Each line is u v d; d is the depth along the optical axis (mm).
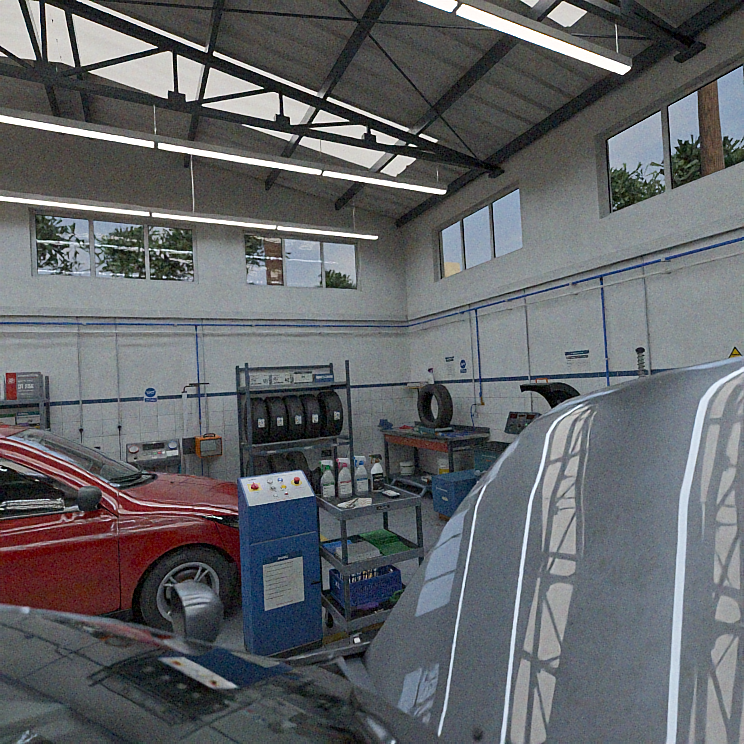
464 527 1351
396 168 6141
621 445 1160
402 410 7600
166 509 3159
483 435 5981
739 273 3515
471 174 5989
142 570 3023
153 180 6122
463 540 1307
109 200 5888
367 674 1182
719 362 1229
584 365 4728
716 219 3639
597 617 863
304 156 6032
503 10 2832
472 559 1217
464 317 6414
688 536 860
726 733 636
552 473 1253
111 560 2958
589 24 3778
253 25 4040
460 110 4948
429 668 1048
